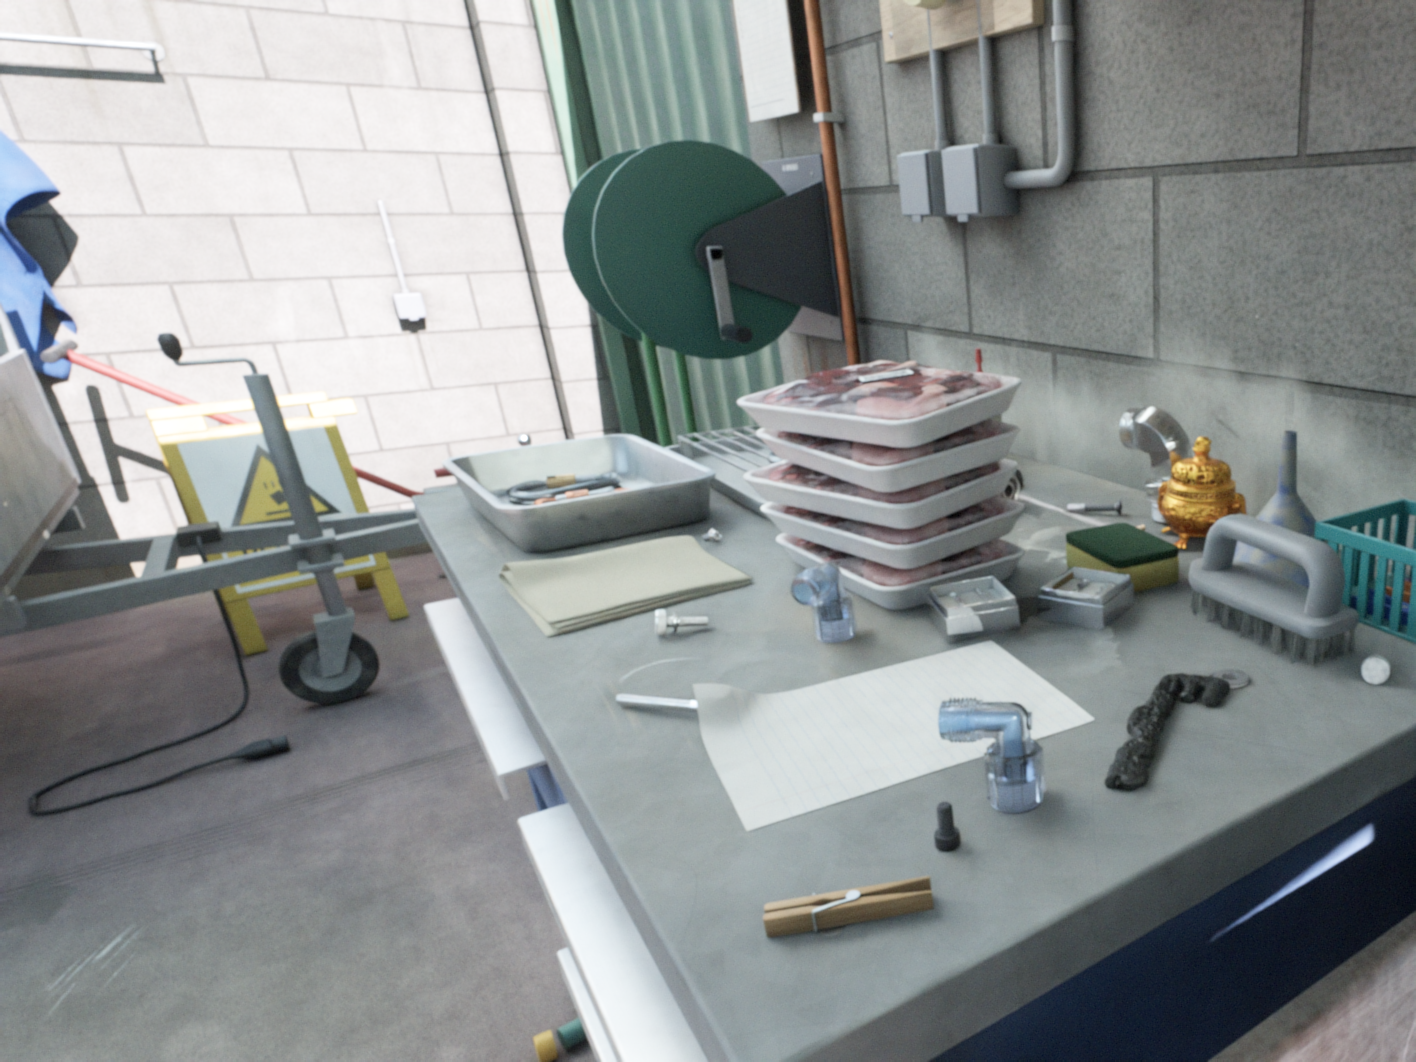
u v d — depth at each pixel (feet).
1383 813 2.370
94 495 10.151
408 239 11.196
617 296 4.850
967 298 4.478
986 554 2.707
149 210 9.836
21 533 6.930
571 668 2.252
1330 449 3.064
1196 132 3.168
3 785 7.122
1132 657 2.276
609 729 1.977
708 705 1.954
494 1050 4.776
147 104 9.629
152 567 7.548
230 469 9.189
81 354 9.814
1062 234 3.830
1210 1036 2.150
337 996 5.124
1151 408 3.199
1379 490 2.964
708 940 1.389
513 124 11.128
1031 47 3.693
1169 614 2.522
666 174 4.838
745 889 1.495
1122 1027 1.933
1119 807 1.694
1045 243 3.928
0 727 7.960
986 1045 1.694
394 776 7.181
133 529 10.410
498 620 2.533
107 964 5.367
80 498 10.092
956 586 2.502
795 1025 1.240
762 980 1.315
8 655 9.320
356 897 5.883
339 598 8.107
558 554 3.040
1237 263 3.174
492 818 6.656
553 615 2.498
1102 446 3.974
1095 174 3.594
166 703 8.334
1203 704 2.051
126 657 9.246
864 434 2.436
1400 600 2.333
